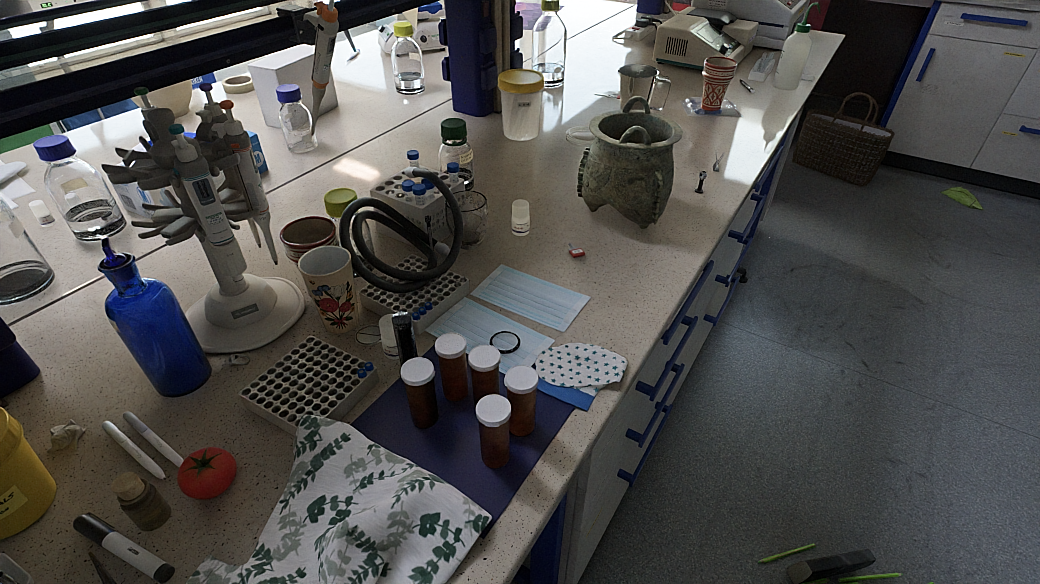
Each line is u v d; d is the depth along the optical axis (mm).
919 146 3023
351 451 649
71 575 567
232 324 818
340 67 1778
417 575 560
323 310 806
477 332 837
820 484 1648
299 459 653
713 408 1862
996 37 2620
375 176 1222
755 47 1964
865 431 1794
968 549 1500
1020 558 1482
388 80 1688
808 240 2631
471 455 676
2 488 563
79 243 1020
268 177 1216
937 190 3004
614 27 2155
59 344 820
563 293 915
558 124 1442
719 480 1656
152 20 776
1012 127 2770
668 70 1771
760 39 1925
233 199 777
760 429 1798
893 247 2590
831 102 3762
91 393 750
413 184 947
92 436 697
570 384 757
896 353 2063
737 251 1838
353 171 1239
